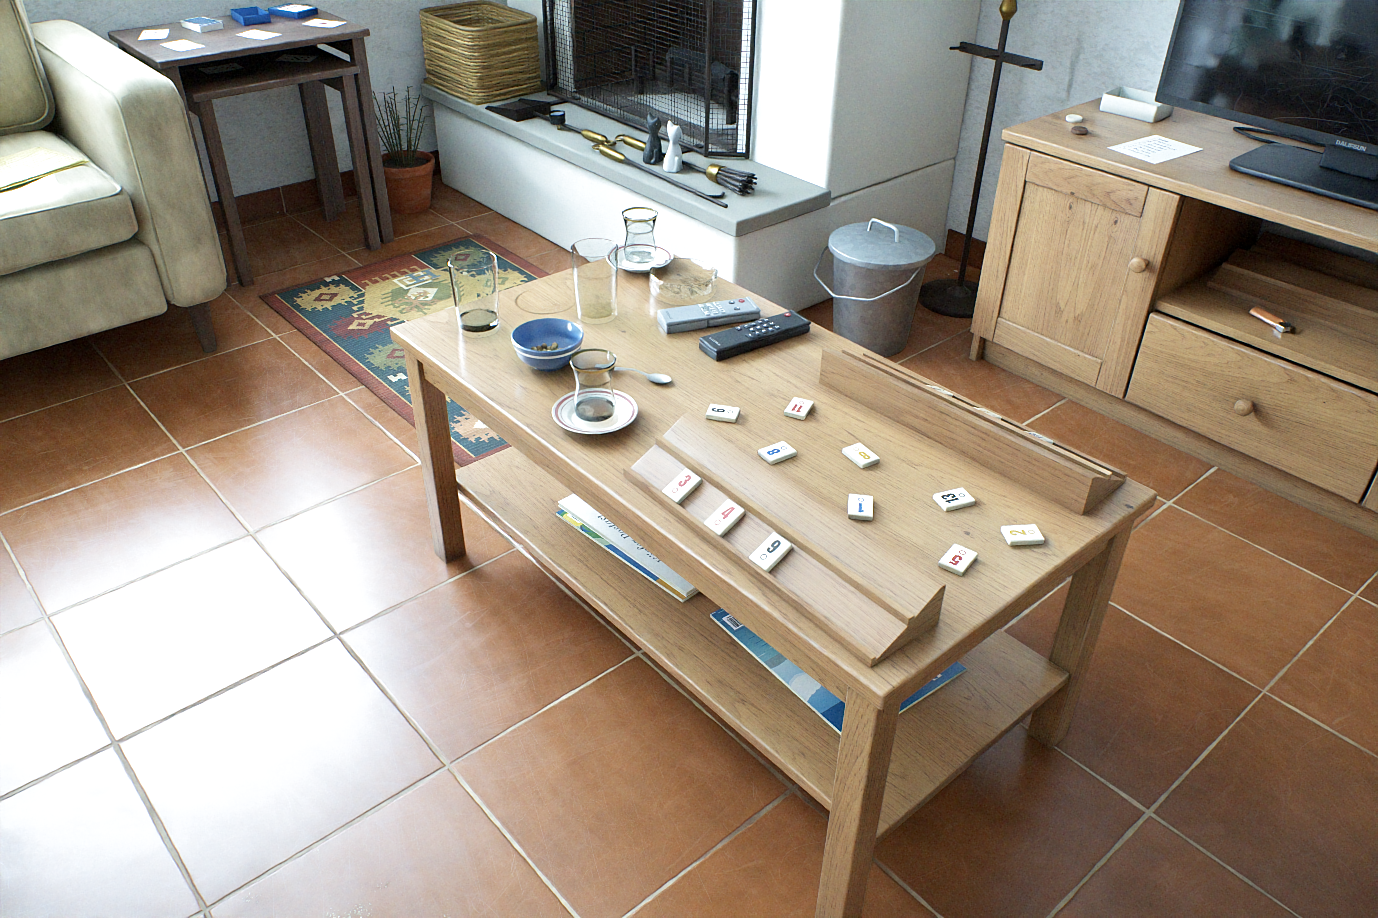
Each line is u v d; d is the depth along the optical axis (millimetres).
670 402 1416
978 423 1289
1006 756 1481
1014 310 2254
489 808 1397
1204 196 1859
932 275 2773
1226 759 1482
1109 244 2035
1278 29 1854
